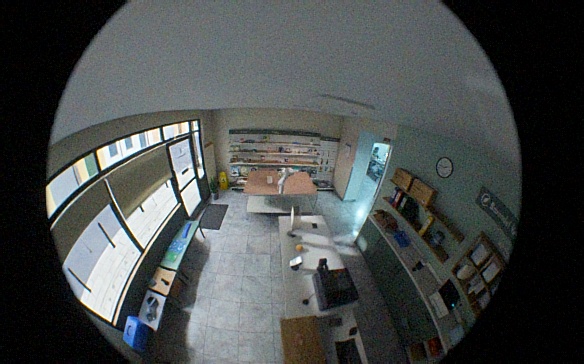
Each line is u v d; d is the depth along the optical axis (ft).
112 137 2.478
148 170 4.920
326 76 1.768
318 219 7.314
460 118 0.904
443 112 1.205
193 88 2.339
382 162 18.916
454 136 2.247
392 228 6.128
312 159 15.540
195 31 0.493
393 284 4.531
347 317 3.109
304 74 1.824
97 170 1.930
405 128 5.962
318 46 0.878
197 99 4.093
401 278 4.178
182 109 7.097
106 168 2.386
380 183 14.069
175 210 7.396
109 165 2.580
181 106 5.343
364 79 1.489
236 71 1.681
